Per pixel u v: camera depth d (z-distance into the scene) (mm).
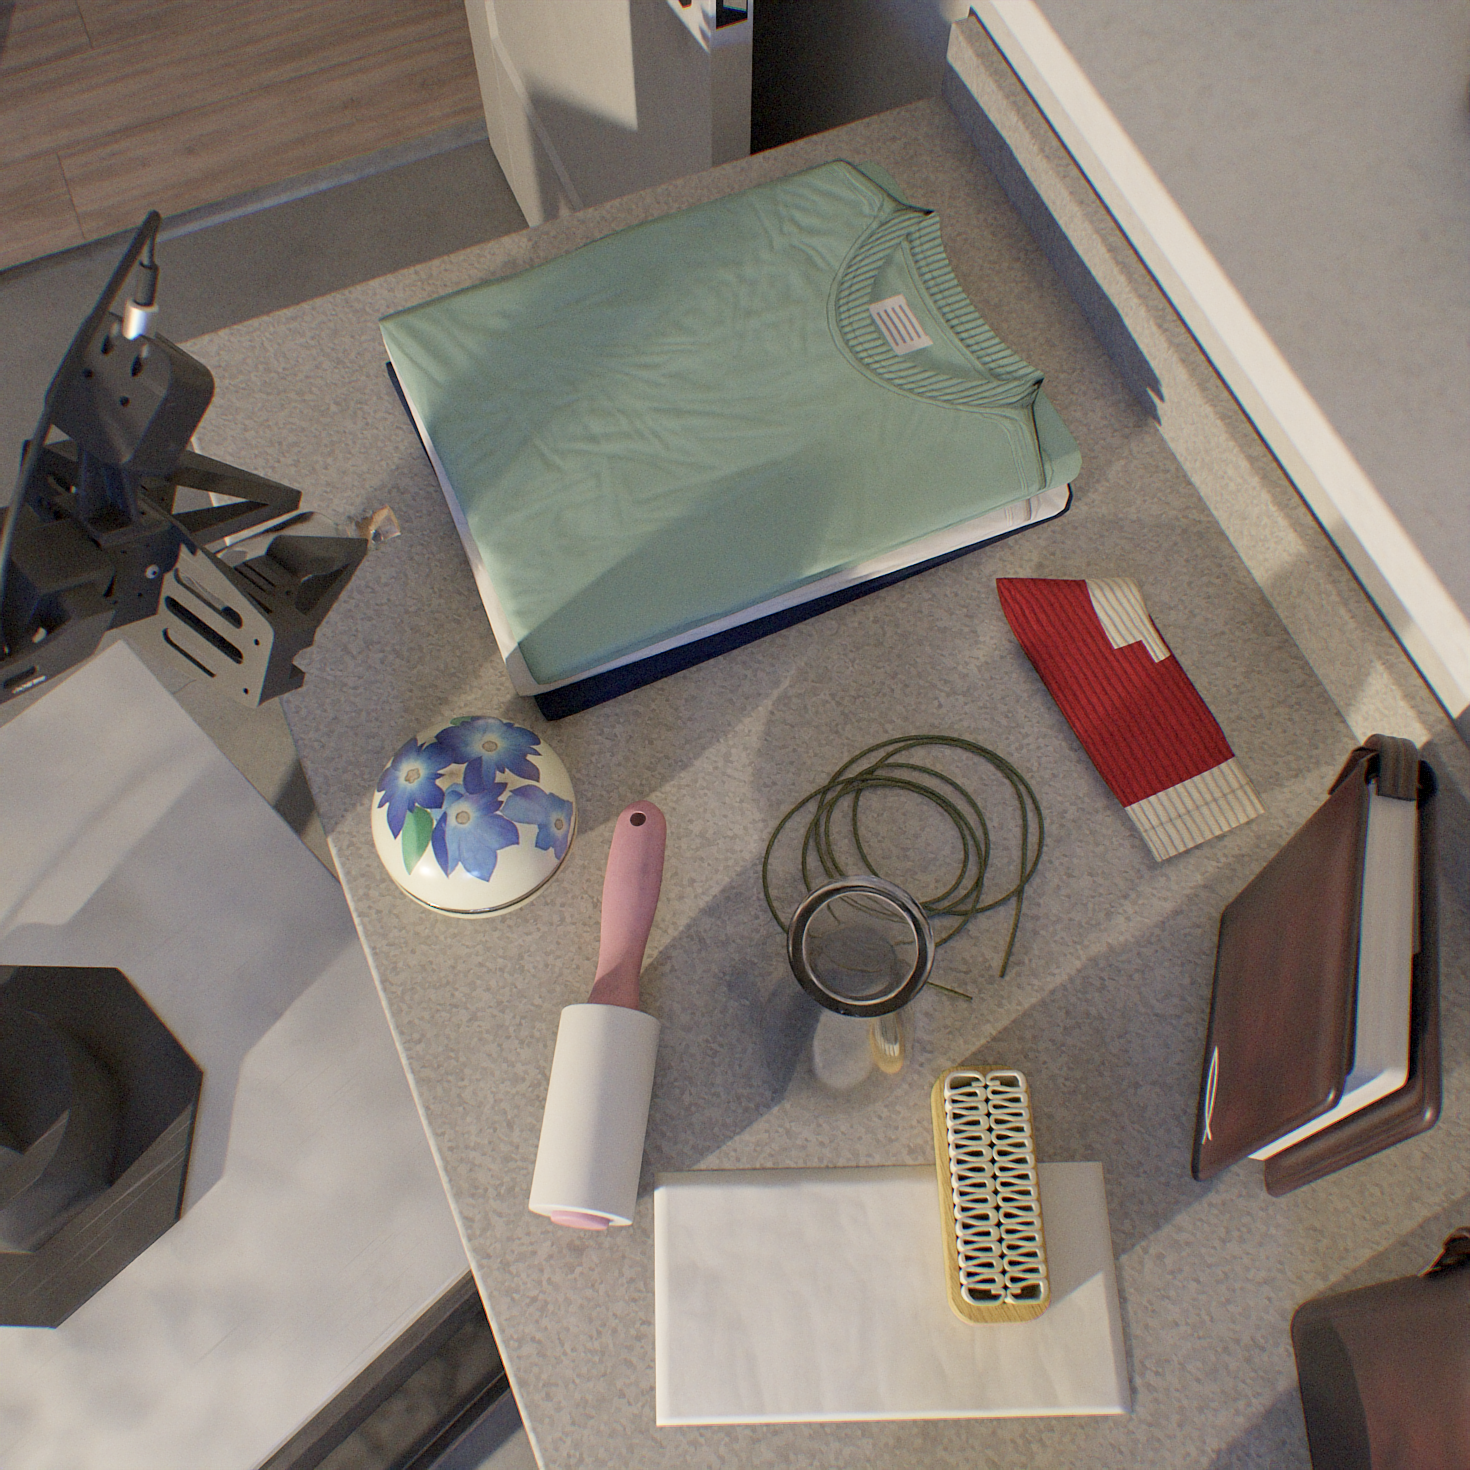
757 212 987
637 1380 757
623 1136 758
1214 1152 753
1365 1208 786
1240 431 900
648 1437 747
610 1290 773
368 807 876
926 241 978
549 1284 775
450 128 2273
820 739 891
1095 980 833
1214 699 899
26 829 977
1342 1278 773
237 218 2210
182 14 2373
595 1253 780
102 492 587
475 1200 791
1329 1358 712
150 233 531
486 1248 782
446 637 919
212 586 613
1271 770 881
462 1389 1390
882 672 907
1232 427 901
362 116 2285
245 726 1893
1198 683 903
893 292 961
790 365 939
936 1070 815
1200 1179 777
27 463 510
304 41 2347
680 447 916
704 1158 798
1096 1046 819
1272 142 474
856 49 1244
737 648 913
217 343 1006
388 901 854
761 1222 785
